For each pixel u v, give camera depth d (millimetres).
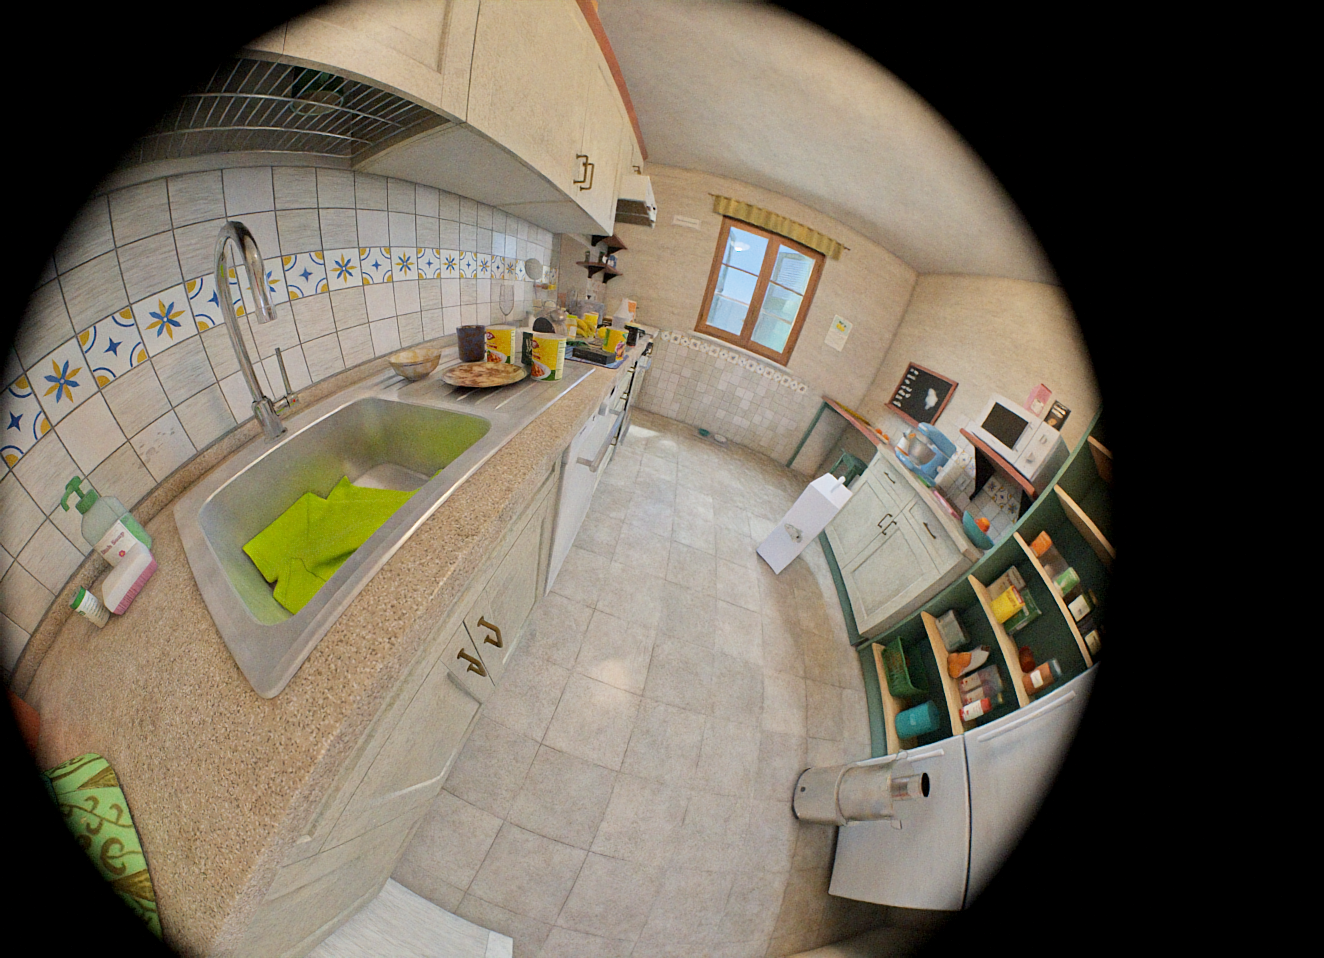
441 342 786
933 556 591
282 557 382
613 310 2080
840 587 1275
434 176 355
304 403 462
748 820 544
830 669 943
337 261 360
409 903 312
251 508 328
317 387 476
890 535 908
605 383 613
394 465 593
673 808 623
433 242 544
